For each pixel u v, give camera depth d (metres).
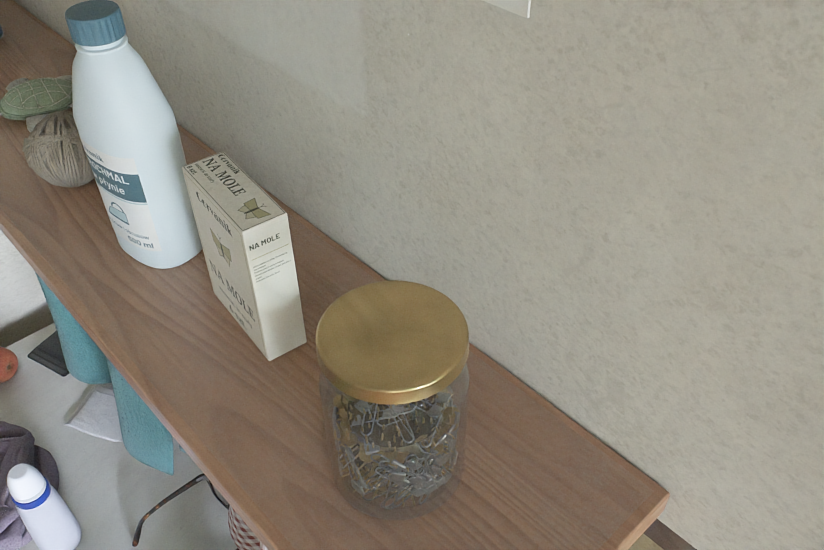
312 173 0.625
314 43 0.532
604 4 0.341
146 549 1.128
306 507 0.463
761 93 0.306
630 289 0.414
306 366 0.546
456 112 0.453
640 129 0.359
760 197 0.329
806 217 0.317
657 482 0.476
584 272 0.435
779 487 0.400
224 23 0.617
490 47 0.407
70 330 1.179
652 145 0.358
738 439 0.406
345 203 0.608
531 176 0.430
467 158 0.466
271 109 0.626
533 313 0.490
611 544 0.444
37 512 1.040
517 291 0.491
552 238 0.442
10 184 0.714
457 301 0.551
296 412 0.516
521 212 0.452
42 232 0.661
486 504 0.463
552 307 0.472
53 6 0.921
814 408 0.360
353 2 0.477
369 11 0.470
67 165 0.670
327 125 0.571
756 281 0.350
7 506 1.139
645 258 0.395
